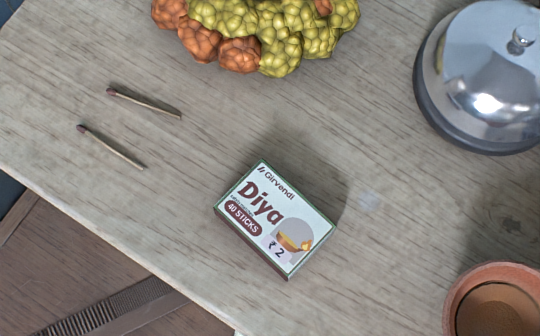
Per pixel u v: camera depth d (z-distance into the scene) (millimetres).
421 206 383
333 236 378
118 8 415
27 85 401
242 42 375
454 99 366
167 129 394
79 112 396
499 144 379
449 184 386
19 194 1588
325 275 372
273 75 388
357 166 389
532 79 354
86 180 385
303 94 400
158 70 404
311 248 362
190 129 394
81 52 407
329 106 399
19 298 744
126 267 753
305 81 403
